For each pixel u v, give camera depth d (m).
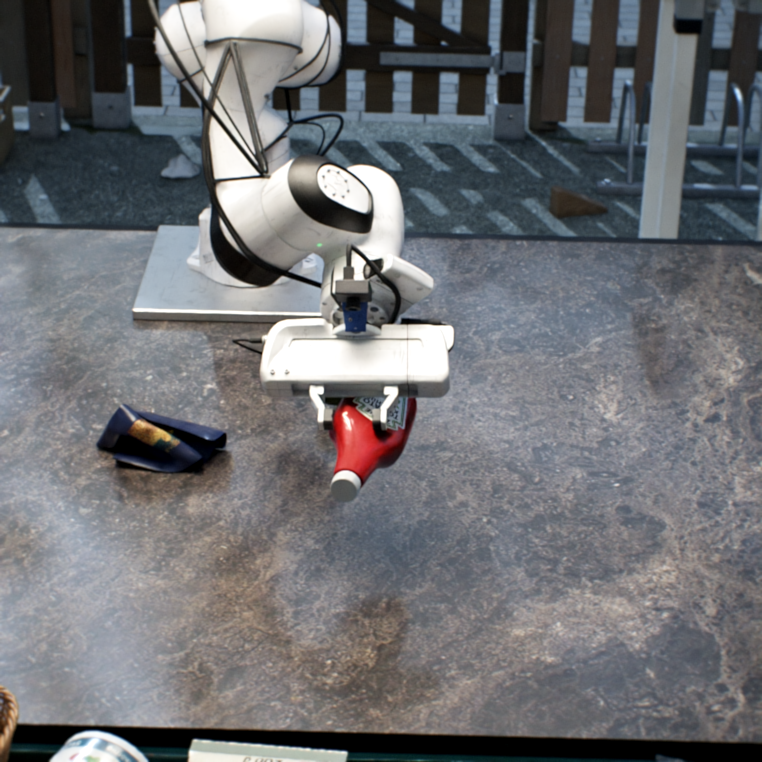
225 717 1.745
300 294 2.580
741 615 1.916
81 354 2.432
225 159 2.057
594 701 1.779
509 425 2.279
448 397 2.343
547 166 5.283
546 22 5.345
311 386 1.935
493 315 2.567
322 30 2.453
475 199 5.039
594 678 1.813
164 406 2.306
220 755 1.569
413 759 1.765
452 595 1.939
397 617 1.900
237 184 2.056
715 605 1.932
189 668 1.814
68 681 1.791
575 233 4.834
